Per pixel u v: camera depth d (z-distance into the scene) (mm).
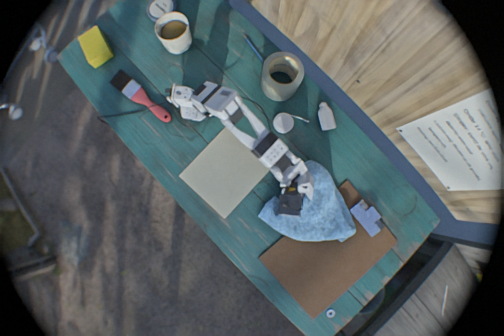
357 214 591
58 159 1484
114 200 1465
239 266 586
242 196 599
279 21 557
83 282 1417
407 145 523
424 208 601
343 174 607
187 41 600
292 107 621
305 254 586
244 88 624
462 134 367
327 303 576
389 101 471
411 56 349
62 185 1469
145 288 1420
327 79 1542
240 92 624
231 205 597
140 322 1397
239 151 608
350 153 612
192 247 1445
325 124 597
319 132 616
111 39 636
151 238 1447
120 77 612
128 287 1419
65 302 1403
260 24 1573
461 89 311
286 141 614
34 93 1525
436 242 685
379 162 611
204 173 603
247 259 588
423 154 496
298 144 613
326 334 572
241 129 615
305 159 610
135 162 1485
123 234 1448
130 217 1457
